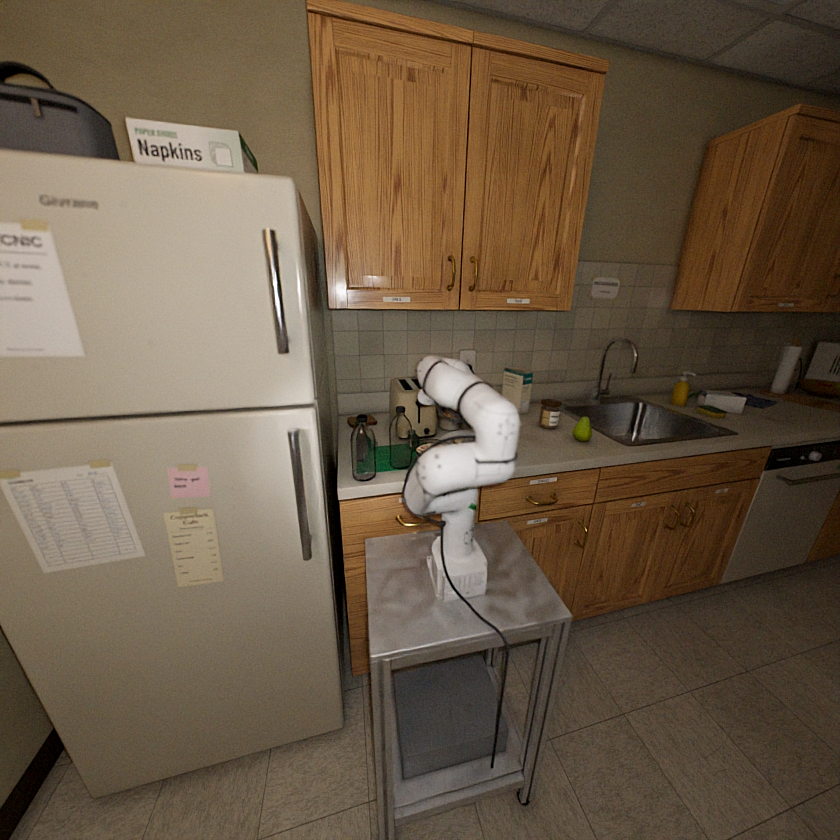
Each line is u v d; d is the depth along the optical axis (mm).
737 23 1203
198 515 745
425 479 552
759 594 1659
